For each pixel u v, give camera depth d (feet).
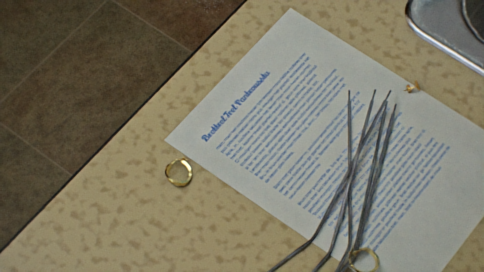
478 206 3.197
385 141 3.269
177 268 3.091
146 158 3.249
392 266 3.106
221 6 7.147
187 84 3.368
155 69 6.915
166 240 3.129
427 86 3.383
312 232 3.149
